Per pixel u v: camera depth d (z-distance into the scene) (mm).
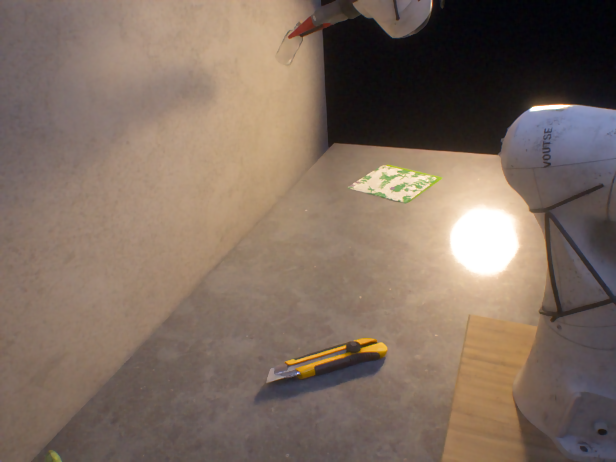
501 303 897
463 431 655
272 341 851
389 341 832
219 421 716
